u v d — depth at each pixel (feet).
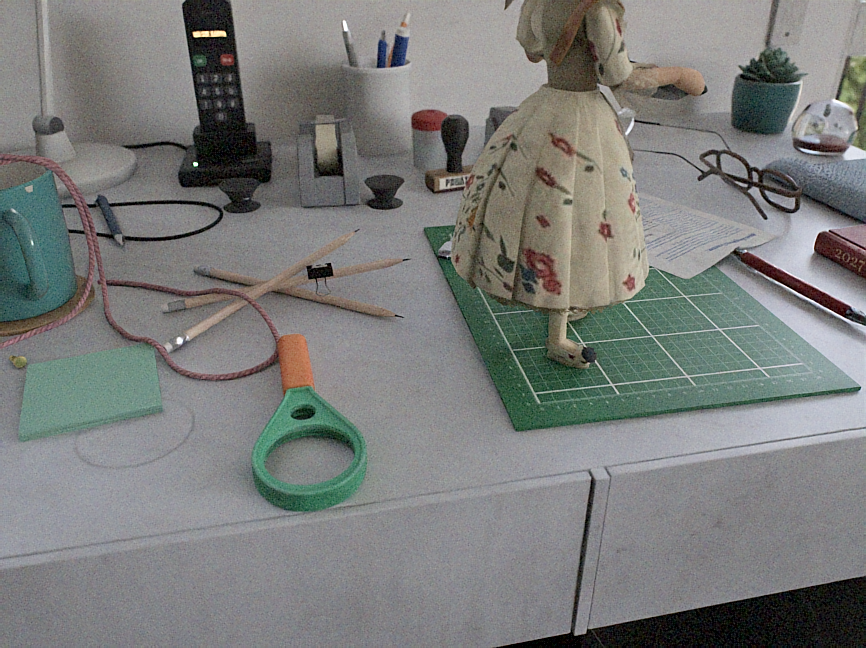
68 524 1.166
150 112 2.950
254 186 2.328
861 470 1.407
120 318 1.746
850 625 3.175
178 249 2.095
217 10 2.449
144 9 2.772
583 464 1.291
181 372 1.528
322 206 2.390
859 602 3.107
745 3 3.257
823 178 2.413
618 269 1.356
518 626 1.412
